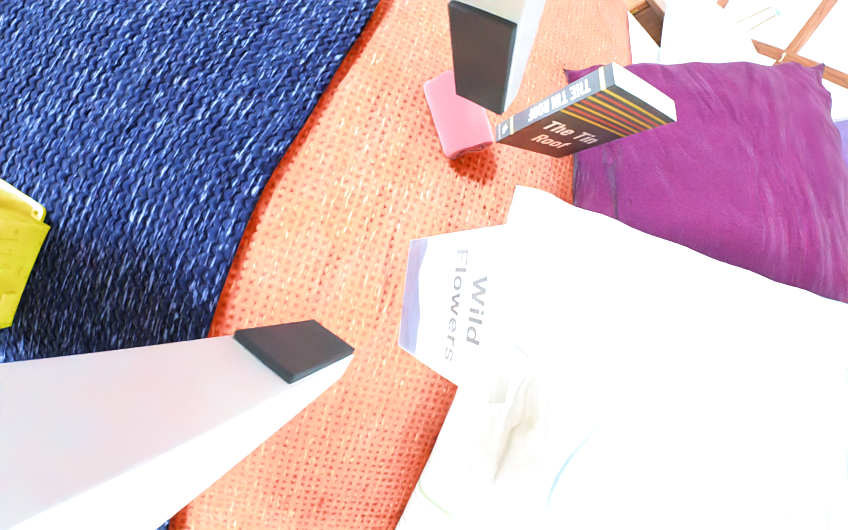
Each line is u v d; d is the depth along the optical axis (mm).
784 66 276
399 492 374
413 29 356
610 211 366
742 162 284
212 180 271
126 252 246
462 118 321
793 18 577
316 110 315
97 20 212
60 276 220
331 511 345
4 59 176
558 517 260
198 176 266
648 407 243
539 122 330
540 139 378
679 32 467
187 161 263
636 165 347
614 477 249
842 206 233
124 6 222
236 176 279
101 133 229
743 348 221
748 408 217
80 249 228
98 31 215
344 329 336
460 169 381
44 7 186
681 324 240
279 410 52
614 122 306
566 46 452
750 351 218
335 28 305
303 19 292
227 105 273
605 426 256
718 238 291
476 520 298
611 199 368
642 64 367
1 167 188
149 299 253
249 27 275
